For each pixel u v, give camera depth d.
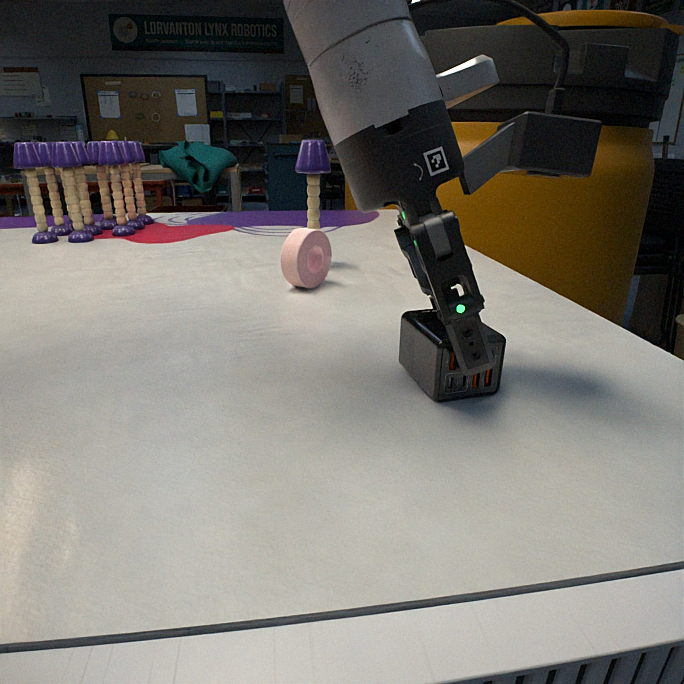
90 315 0.497
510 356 0.409
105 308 0.519
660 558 0.208
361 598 0.190
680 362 0.400
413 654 0.172
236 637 0.177
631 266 1.433
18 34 7.037
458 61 1.148
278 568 0.204
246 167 8.194
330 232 0.958
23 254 0.768
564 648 0.173
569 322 0.489
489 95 1.154
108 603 0.186
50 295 0.562
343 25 0.273
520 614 0.187
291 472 0.264
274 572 0.202
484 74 0.312
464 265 0.275
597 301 1.362
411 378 0.370
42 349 0.415
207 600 0.189
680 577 0.202
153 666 0.166
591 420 0.315
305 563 0.206
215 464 0.270
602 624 0.182
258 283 0.613
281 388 0.354
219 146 8.089
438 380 0.327
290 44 7.718
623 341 0.442
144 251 0.787
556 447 0.287
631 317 2.638
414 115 0.284
